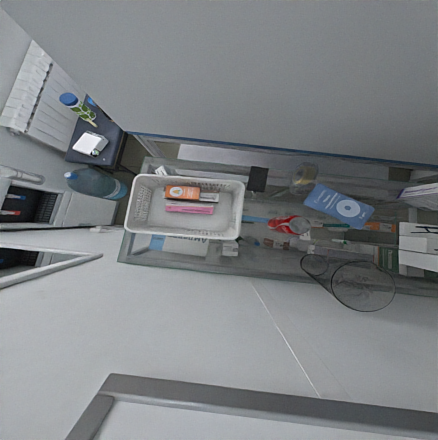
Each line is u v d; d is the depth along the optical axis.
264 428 0.105
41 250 0.455
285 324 0.233
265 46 0.262
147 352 0.163
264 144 0.571
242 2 0.213
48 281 0.290
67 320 0.196
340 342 0.209
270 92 0.349
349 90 0.322
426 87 0.298
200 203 0.448
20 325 0.181
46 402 0.113
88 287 0.284
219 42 0.264
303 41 0.249
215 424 0.105
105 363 0.146
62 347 0.158
